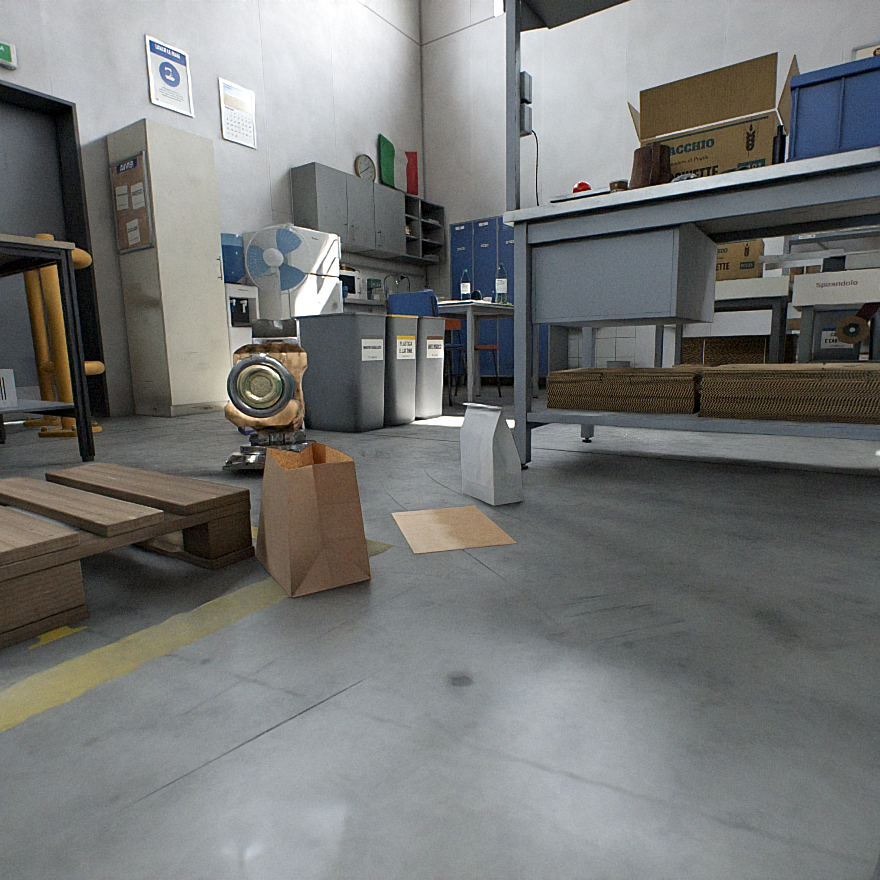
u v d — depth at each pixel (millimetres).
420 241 6438
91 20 3814
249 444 2083
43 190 3877
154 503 1110
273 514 1065
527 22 1806
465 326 6336
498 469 1517
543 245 1852
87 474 1349
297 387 1912
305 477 984
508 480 1542
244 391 1472
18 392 3836
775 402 1596
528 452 1971
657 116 1866
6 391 2247
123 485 1223
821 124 1417
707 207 1548
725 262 3383
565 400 2026
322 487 1015
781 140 1507
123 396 4157
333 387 3024
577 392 1995
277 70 5075
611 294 1750
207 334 4129
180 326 3954
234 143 4769
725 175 1488
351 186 5474
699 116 1799
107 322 4030
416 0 6605
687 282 1753
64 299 2220
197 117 4482
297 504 969
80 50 3772
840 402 1510
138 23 4065
